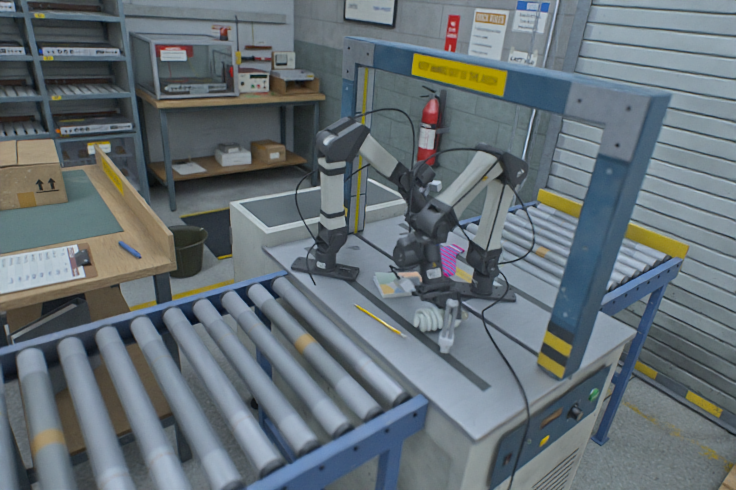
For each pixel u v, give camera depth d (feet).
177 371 3.410
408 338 3.933
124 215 5.669
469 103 10.212
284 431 3.053
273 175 15.736
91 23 11.765
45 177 5.604
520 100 3.357
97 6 11.124
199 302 4.150
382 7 11.609
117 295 7.637
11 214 5.431
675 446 6.931
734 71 6.347
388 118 12.377
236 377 7.438
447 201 3.843
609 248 3.157
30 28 9.604
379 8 11.698
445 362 3.705
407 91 11.613
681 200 7.179
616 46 7.431
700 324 7.347
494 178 4.171
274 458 2.823
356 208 5.458
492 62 3.503
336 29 13.289
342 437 3.026
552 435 3.984
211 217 12.456
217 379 3.347
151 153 13.895
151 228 5.172
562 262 5.450
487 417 3.239
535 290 4.788
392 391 3.400
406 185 4.733
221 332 3.814
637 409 7.532
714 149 6.712
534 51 8.776
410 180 4.706
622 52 7.384
